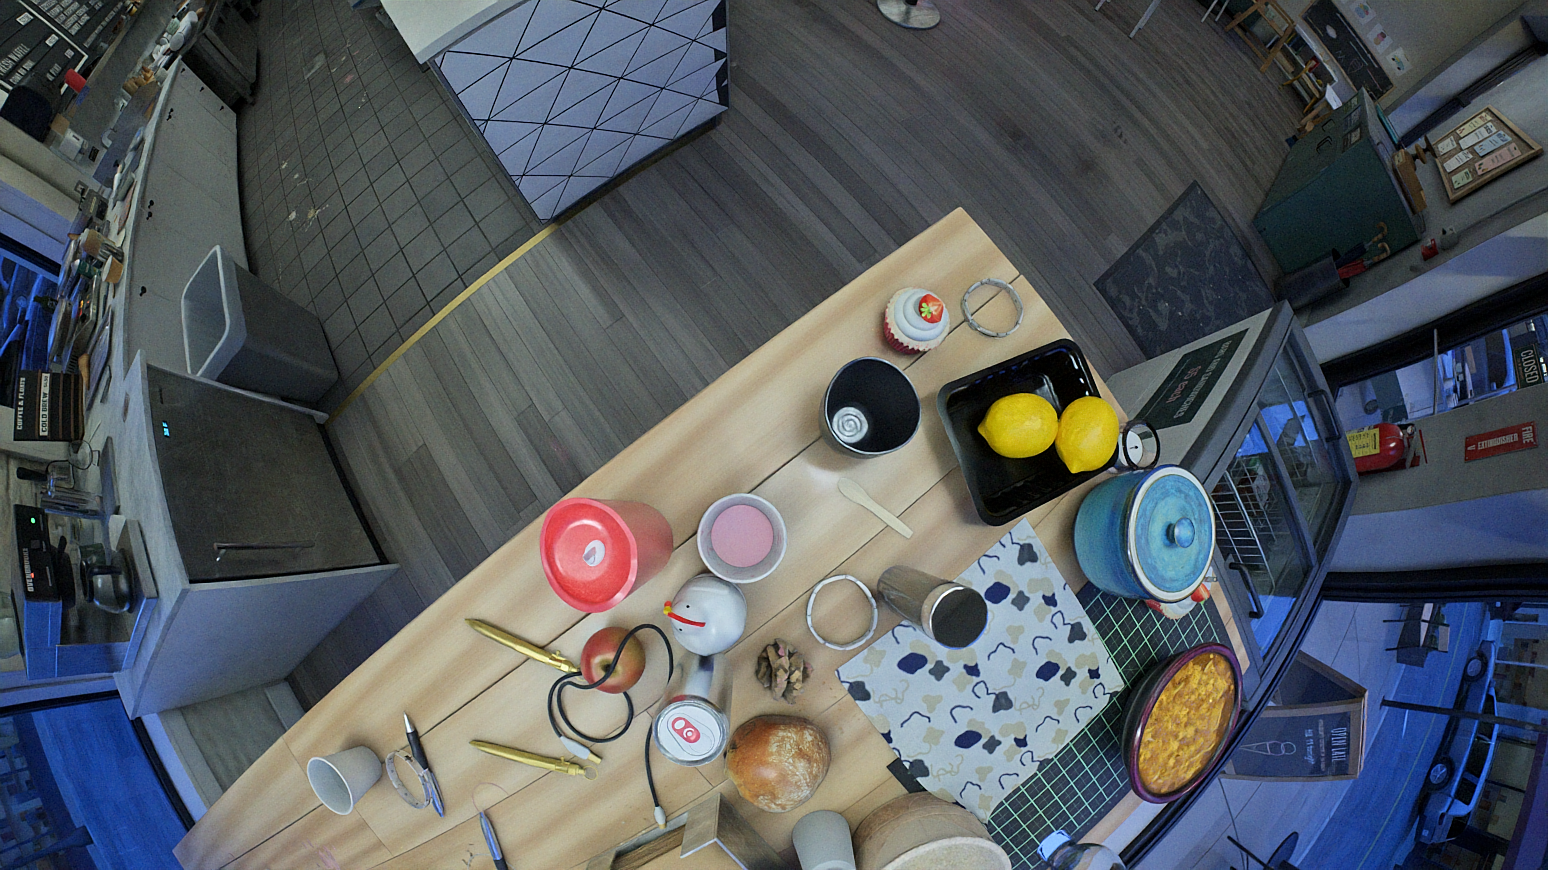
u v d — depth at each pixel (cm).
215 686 93.6
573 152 140.2
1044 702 46.3
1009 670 46.8
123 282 68.6
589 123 133.8
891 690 46.8
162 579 58.3
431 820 43.1
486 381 158.6
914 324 46.5
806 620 47.9
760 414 50.7
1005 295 53.2
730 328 162.3
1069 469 44.6
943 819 38.8
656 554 39.4
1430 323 68.1
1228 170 183.5
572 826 43.9
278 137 177.3
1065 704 46.2
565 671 45.5
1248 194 182.0
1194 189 178.5
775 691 43.9
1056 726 45.8
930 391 51.4
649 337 161.5
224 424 97.5
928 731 45.9
